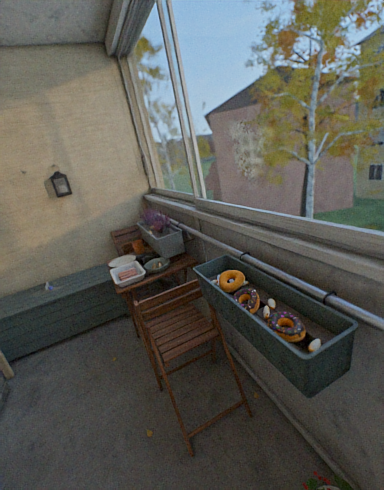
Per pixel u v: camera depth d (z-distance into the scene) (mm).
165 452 1280
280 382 1301
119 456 1305
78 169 2435
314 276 849
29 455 1401
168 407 1505
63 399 1709
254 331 742
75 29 1988
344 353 615
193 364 1771
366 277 642
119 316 2519
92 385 1773
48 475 1287
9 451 1445
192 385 1614
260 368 1470
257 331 723
